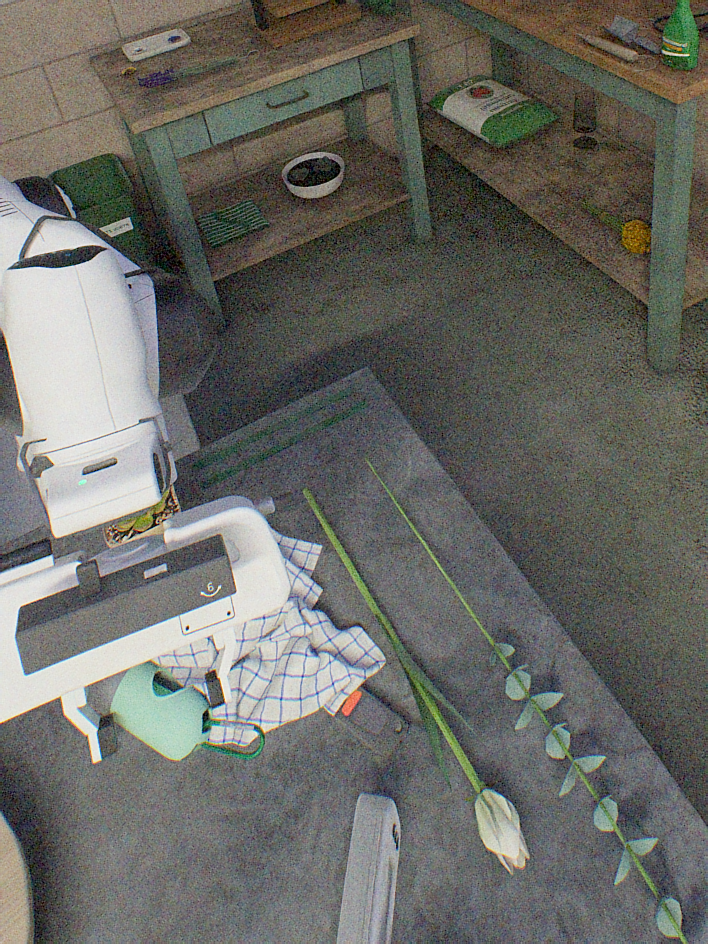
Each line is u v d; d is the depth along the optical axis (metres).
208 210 2.925
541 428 2.211
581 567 1.881
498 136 2.923
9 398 0.590
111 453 0.544
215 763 0.838
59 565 0.554
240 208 2.884
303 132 3.163
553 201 2.668
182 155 2.385
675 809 0.760
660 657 1.702
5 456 1.460
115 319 0.573
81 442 0.543
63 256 0.579
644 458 2.091
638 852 0.716
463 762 0.785
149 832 0.802
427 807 0.782
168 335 0.667
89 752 0.865
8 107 2.636
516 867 0.742
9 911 0.740
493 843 0.732
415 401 2.349
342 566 0.992
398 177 2.922
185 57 2.566
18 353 0.562
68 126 2.747
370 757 0.821
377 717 0.835
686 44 1.832
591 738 0.808
